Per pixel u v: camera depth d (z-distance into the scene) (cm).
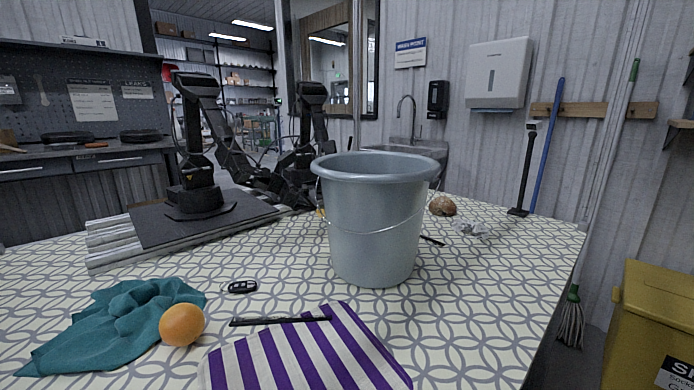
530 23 138.0
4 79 167.8
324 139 95.6
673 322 88.7
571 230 87.3
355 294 57.4
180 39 987.3
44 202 196.3
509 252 74.1
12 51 170.0
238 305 54.2
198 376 39.5
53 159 155.3
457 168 182.4
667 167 114.4
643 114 114.5
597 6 119.8
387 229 50.5
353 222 53.1
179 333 42.1
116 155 174.9
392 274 57.4
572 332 130.3
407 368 41.1
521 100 140.8
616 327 107.2
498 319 50.6
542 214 152.3
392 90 205.7
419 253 73.6
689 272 116.3
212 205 88.8
